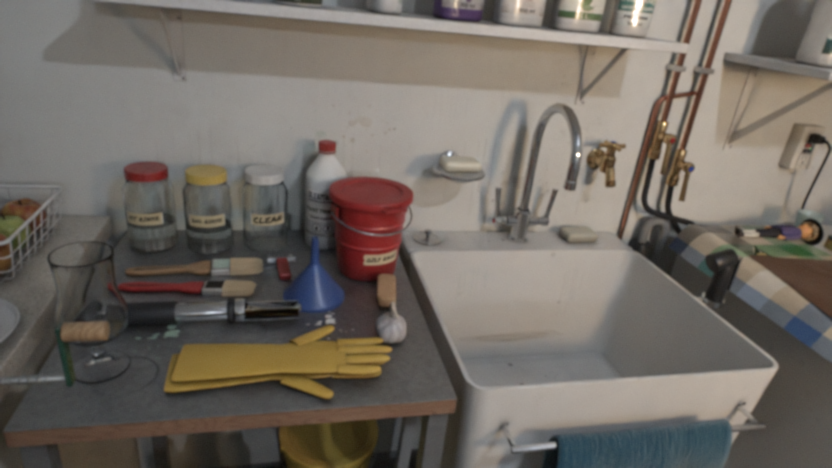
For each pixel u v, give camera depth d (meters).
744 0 1.298
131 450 1.409
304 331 0.937
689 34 1.267
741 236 1.380
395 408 0.802
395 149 1.277
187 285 1.015
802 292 1.133
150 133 1.149
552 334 1.444
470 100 1.264
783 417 1.170
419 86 1.225
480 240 1.356
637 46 1.081
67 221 1.141
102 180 1.170
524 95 1.286
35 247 0.989
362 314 1.003
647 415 0.956
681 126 1.411
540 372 1.404
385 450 1.687
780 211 1.604
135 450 1.447
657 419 0.968
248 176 1.126
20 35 1.027
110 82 1.093
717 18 1.304
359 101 1.212
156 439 1.429
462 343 1.393
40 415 0.713
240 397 0.778
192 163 1.194
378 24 0.963
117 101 1.110
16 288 0.900
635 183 1.437
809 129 1.451
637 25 1.123
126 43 1.069
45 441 0.702
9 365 0.748
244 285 1.032
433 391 0.830
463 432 0.908
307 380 0.805
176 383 0.776
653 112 1.362
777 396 1.184
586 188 1.431
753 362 1.035
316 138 1.227
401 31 1.167
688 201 1.519
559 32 1.036
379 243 1.069
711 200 1.534
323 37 1.139
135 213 1.092
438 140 1.289
